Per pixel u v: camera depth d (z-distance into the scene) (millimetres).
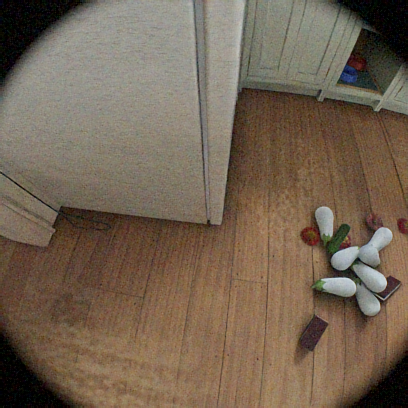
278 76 1217
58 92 377
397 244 913
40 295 831
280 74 1203
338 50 1009
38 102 402
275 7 888
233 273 875
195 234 950
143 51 298
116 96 380
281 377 706
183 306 821
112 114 422
